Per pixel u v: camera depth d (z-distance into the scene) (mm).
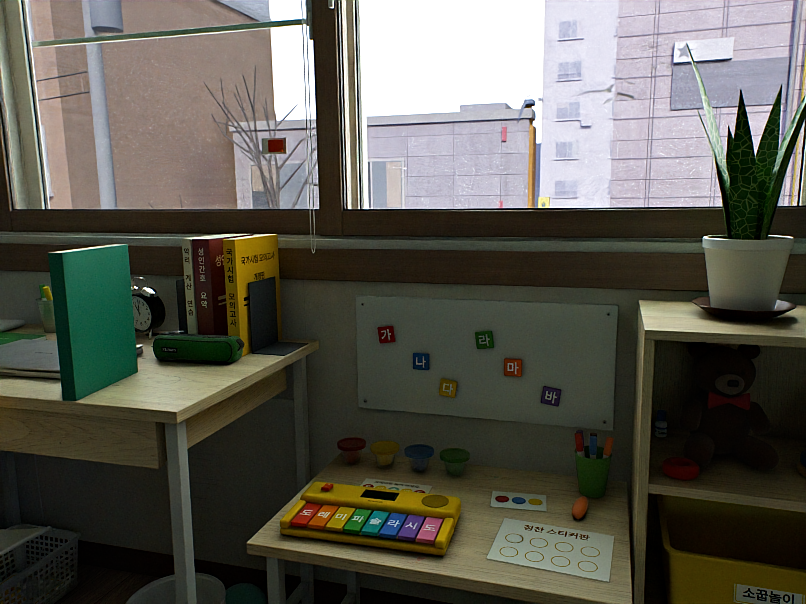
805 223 1301
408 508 1237
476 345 1499
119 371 1272
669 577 1144
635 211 1388
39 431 1209
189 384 1243
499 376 1502
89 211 1848
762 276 1091
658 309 1232
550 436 1502
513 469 1495
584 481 1351
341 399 1646
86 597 1825
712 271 1139
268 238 1539
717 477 1121
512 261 1446
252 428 1738
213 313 1450
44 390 1220
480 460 1562
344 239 1589
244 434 1748
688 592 1129
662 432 1296
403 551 1161
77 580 1906
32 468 1989
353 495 1287
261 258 1512
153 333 1686
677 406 1348
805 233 1303
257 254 1494
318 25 1527
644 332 1058
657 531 1401
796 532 1281
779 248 1077
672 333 1045
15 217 1927
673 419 1354
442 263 1494
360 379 1607
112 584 1882
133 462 1157
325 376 1649
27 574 1704
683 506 1337
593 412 1451
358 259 1553
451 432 1573
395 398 1588
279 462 1730
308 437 1622
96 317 1201
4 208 1932
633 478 1281
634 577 1129
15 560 1921
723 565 1102
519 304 1462
